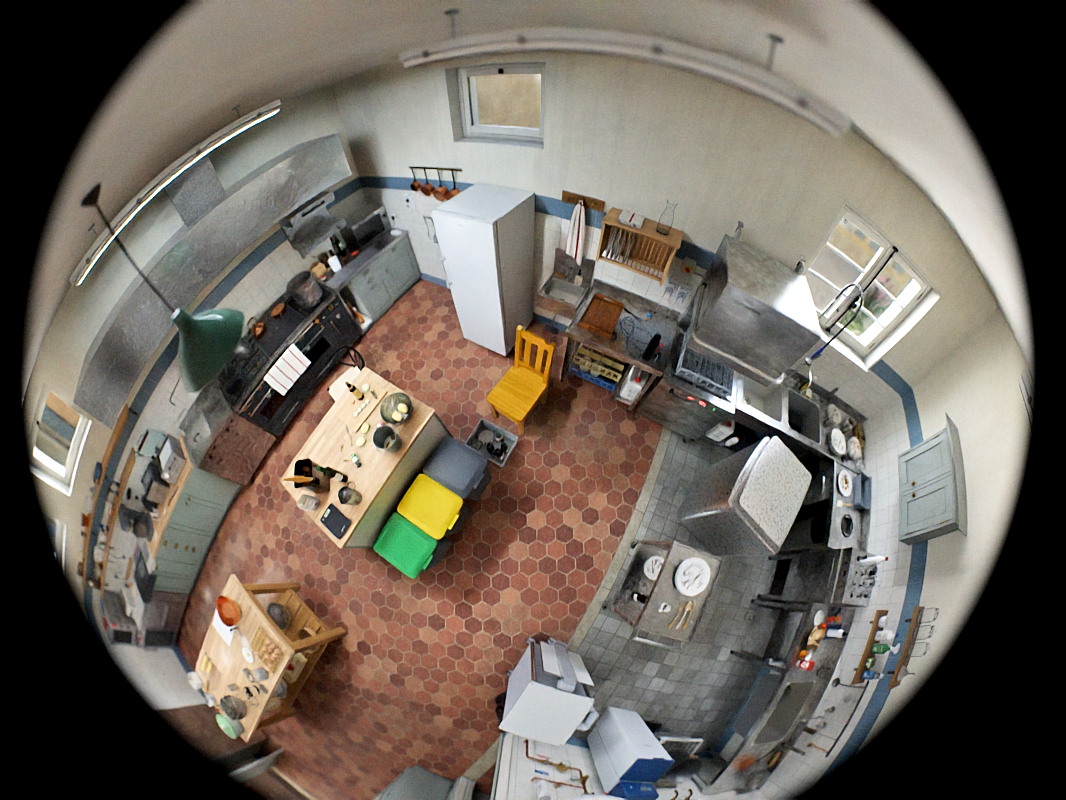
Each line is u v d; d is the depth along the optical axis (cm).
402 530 175.1
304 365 258.1
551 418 290.5
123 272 71.0
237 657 71.7
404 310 373.2
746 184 128.4
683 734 88.1
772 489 152.1
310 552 205.3
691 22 34.7
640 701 134.5
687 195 158.5
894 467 113.7
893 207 62.6
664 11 32.7
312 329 261.4
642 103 122.5
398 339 346.0
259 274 225.3
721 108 99.8
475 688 149.1
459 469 201.0
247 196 127.4
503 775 60.7
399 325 358.7
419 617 185.0
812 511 178.8
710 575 139.8
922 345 89.5
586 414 292.6
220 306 192.5
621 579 205.7
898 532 71.8
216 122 57.5
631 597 182.0
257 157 155.3
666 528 228.0
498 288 238.5
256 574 178.4
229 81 24.9
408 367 323.4
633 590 185.2
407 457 186.7
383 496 173.9
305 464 157.6
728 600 181.0
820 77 25.3
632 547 215.9
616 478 256.5
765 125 91.7
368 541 172.6
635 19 47.2
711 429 250.3
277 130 155.8
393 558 163.6
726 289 129.3
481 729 122.0
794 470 157.3
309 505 147.5
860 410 174.3
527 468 263.2
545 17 59.6
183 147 51.4
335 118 204.2
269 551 196.7
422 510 183.8
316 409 291.7
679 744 82.4
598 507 242.4
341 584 192.9
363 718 111.0
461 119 193.3
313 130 191.7
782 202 121.1
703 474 248.4
